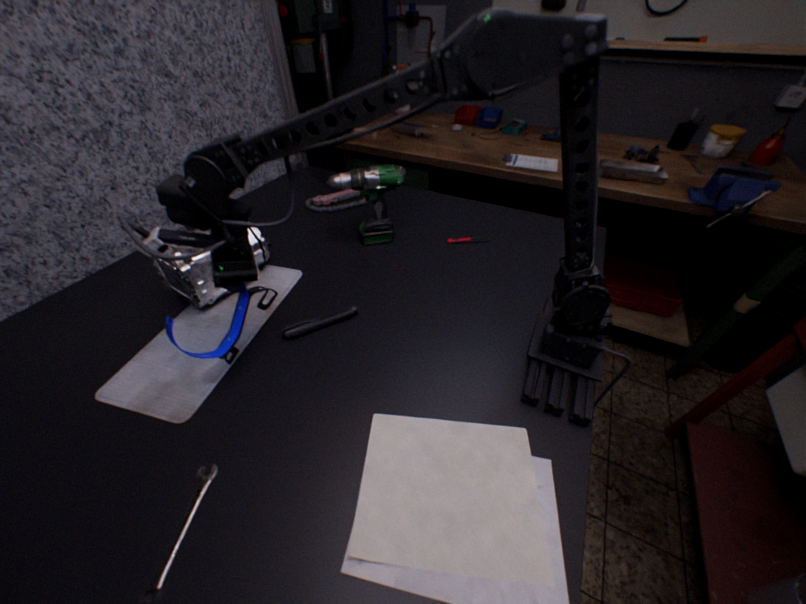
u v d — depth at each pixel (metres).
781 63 1.329
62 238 0.822
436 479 0.510
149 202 0.974
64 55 0.728
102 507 0.485
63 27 0.714
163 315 0.780
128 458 0.537
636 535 1.168
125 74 0.833
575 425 0.575
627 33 1.461
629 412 1.514
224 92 1.072
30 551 0.447
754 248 1.751
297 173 1.414
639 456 1.369
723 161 1.409
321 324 0.734
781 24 1.259
